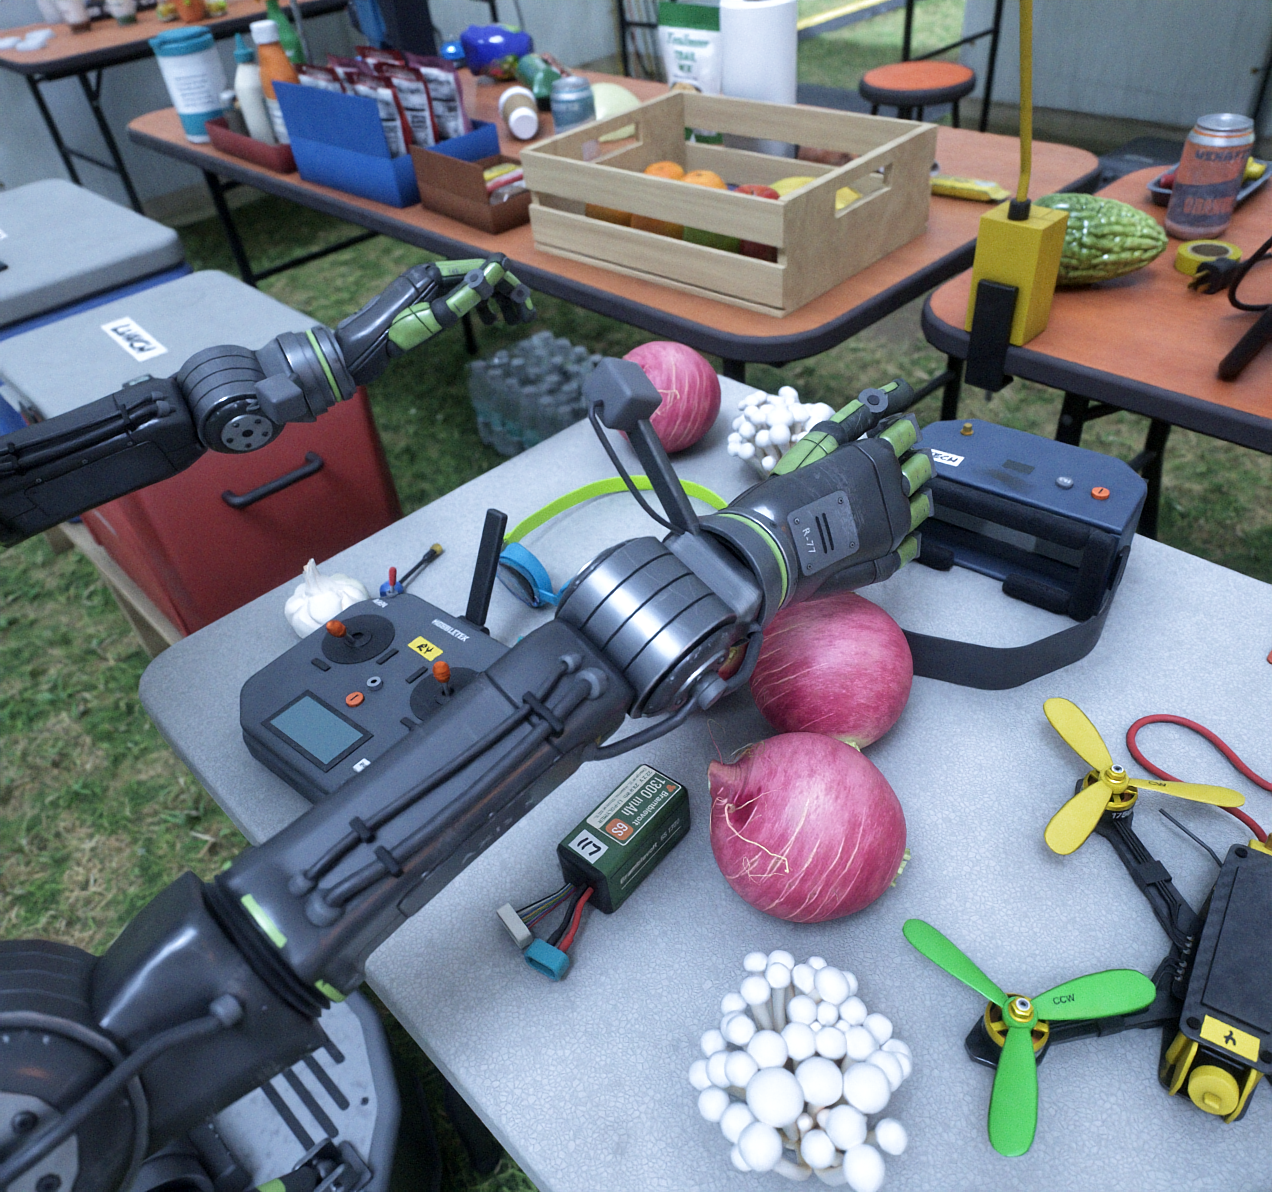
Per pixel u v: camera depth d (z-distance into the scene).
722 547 0.457
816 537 0.491
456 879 0.560
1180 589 0.688
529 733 0.376
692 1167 0.435
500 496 0.853
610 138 1.618
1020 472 0.681
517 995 0.504
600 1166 0.439
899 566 0.537
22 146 3.382
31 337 1.396
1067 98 3.533
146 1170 0.823
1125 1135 0.430
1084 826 0.512
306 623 0.707
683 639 0.401
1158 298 1.024
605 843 0.522
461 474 2.247
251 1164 0.923
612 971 0.509
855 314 1.069
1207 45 3.149
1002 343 0.972
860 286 1.111
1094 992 0.443
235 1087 0.339
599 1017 0.491
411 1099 1.052
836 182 1.035
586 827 0.531
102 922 1.436
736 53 1.278
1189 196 1.092
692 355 0.833
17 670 1.884
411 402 2.560
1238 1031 0.421
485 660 0.632
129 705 1.782
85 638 1.940
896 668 0.554
